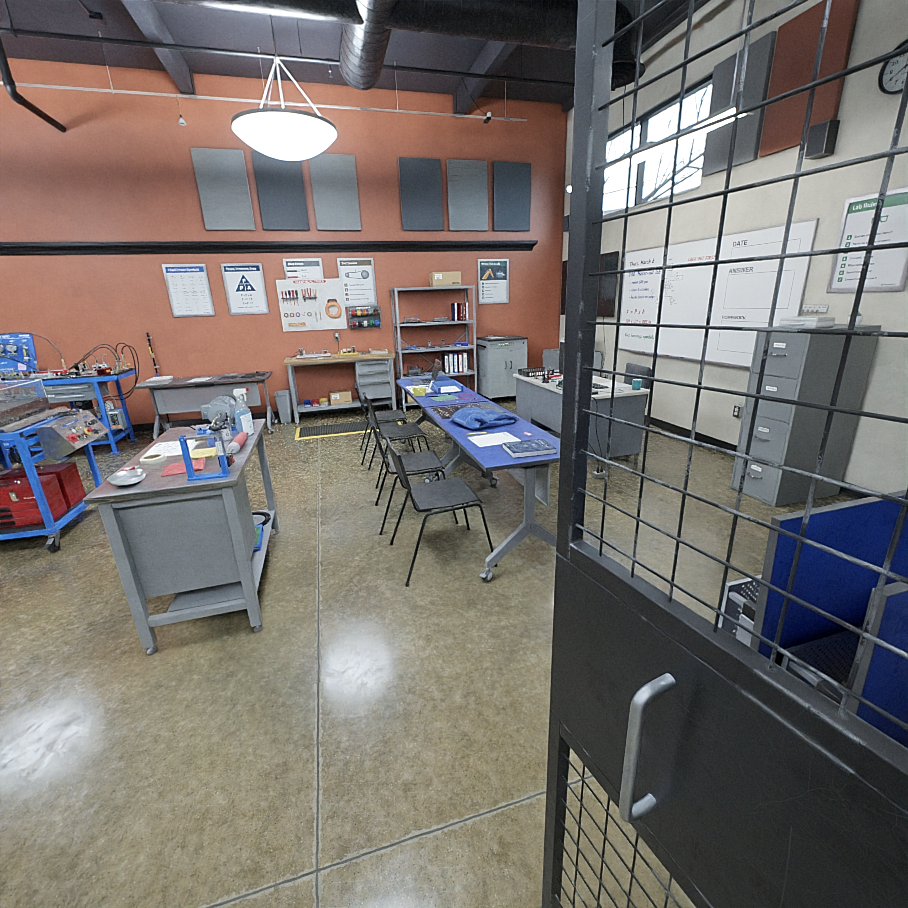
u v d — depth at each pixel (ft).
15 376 16.714
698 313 15.653
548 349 23.445
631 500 11.930
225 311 20.290
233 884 4.283
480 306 23.444
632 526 10.595
